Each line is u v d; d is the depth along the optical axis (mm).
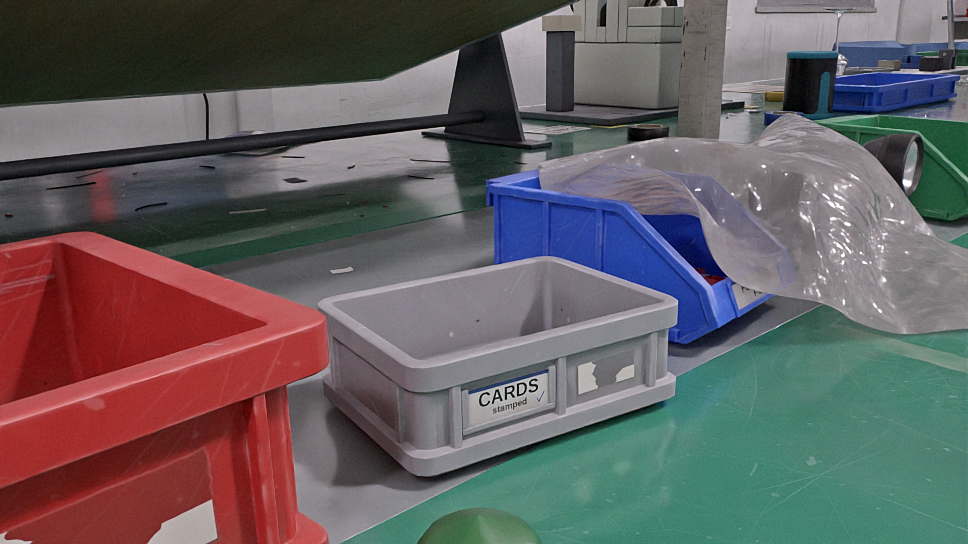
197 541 236
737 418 368
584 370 348
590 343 342
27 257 344
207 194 882
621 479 321
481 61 1220
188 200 853
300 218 765
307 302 535
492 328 432
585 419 350
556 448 345
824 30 6138
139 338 315
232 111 3122
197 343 282
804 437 351
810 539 282
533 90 4189
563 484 318
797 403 382
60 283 355
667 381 374
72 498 208
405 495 314
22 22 699
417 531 290
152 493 224
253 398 234
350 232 710
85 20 728
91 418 200
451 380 309
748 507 301
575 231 480
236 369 227
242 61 1023
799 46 5932
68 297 357
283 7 813
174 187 923
